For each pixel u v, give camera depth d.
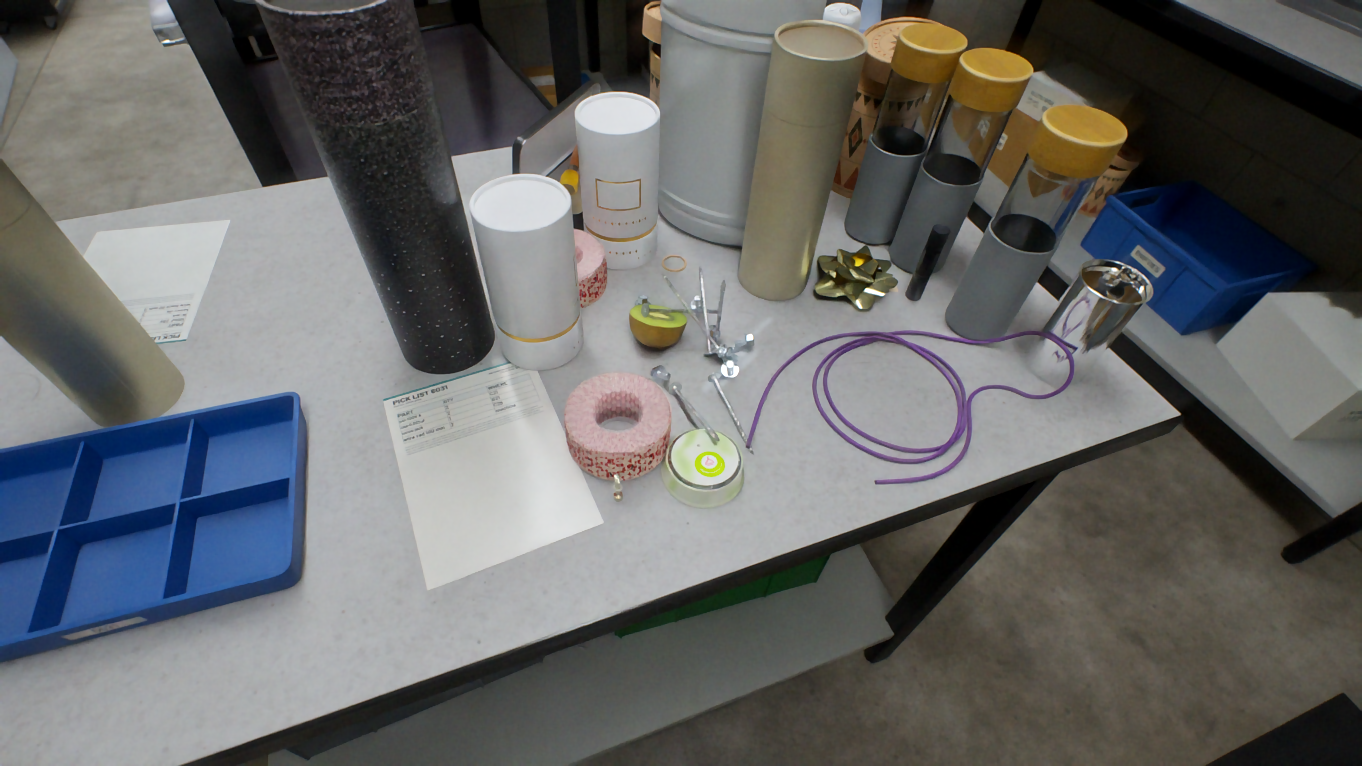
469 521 0.547
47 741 0.437
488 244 0.544
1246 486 1.613
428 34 1.589
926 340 0.698
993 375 0.668
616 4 2.469
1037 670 1.319
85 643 0.477
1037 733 1.245
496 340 0.682
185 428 0.575
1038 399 0.649
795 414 0.629
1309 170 1.737
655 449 0.562
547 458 0.589
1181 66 1.961
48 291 0.491
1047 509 1.557
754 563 0.531
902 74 0.650
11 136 2.476
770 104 0.581
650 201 0.705
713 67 0.633
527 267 0.554
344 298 0.716
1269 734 1.250
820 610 1.202
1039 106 1.963
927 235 0.722
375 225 0.511
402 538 0.537
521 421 0.614
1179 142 2.020
